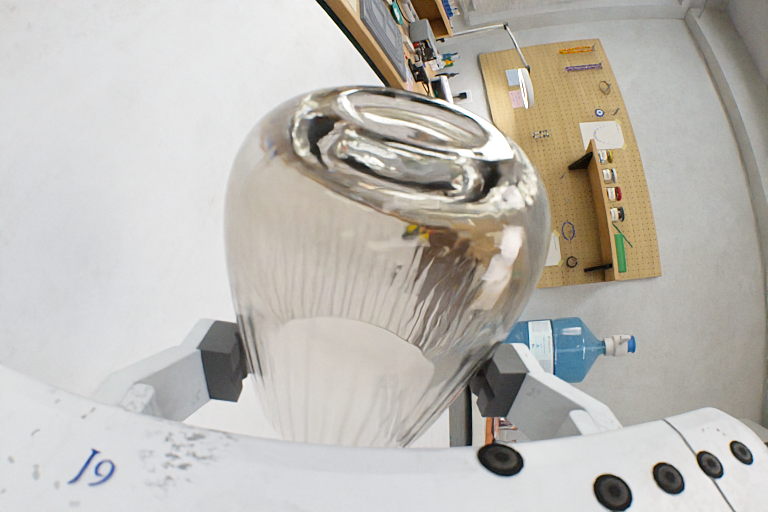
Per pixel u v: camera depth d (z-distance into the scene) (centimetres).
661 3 109.1
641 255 123.9
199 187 23.4
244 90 28.1
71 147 13.8
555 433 7.7
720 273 107.8
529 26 149.7
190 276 22.2
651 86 124.2
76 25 12.4
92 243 15.3
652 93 124.1
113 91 16.0
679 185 118.7
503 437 141.8
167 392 6.8
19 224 11.1
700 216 113.6
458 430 100.6
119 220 17.1
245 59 28.1
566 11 133.3
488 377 9.2
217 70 24.8
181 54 21.0
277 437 28.3
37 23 9.9
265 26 30.7
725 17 93.2
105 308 15.8
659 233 122.6
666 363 116.4
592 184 131.6
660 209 122.7
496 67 156.4
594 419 6.7
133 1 15.9
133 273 17.9
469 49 165.5
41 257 12.3
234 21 26.2
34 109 11.2
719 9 94.0
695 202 114.9
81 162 14.5
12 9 8.1
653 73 123.4
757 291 97.7
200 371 7.7
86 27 13.1
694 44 111.3
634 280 126.5
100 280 15.7
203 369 7.8
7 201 10.4
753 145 93.0
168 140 20.6
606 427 6.4
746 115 93.8
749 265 100.6
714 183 110.3
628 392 122.6
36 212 12.0
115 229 16.8
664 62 120.3
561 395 7.6
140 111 18.2
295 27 36.1
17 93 10.0
